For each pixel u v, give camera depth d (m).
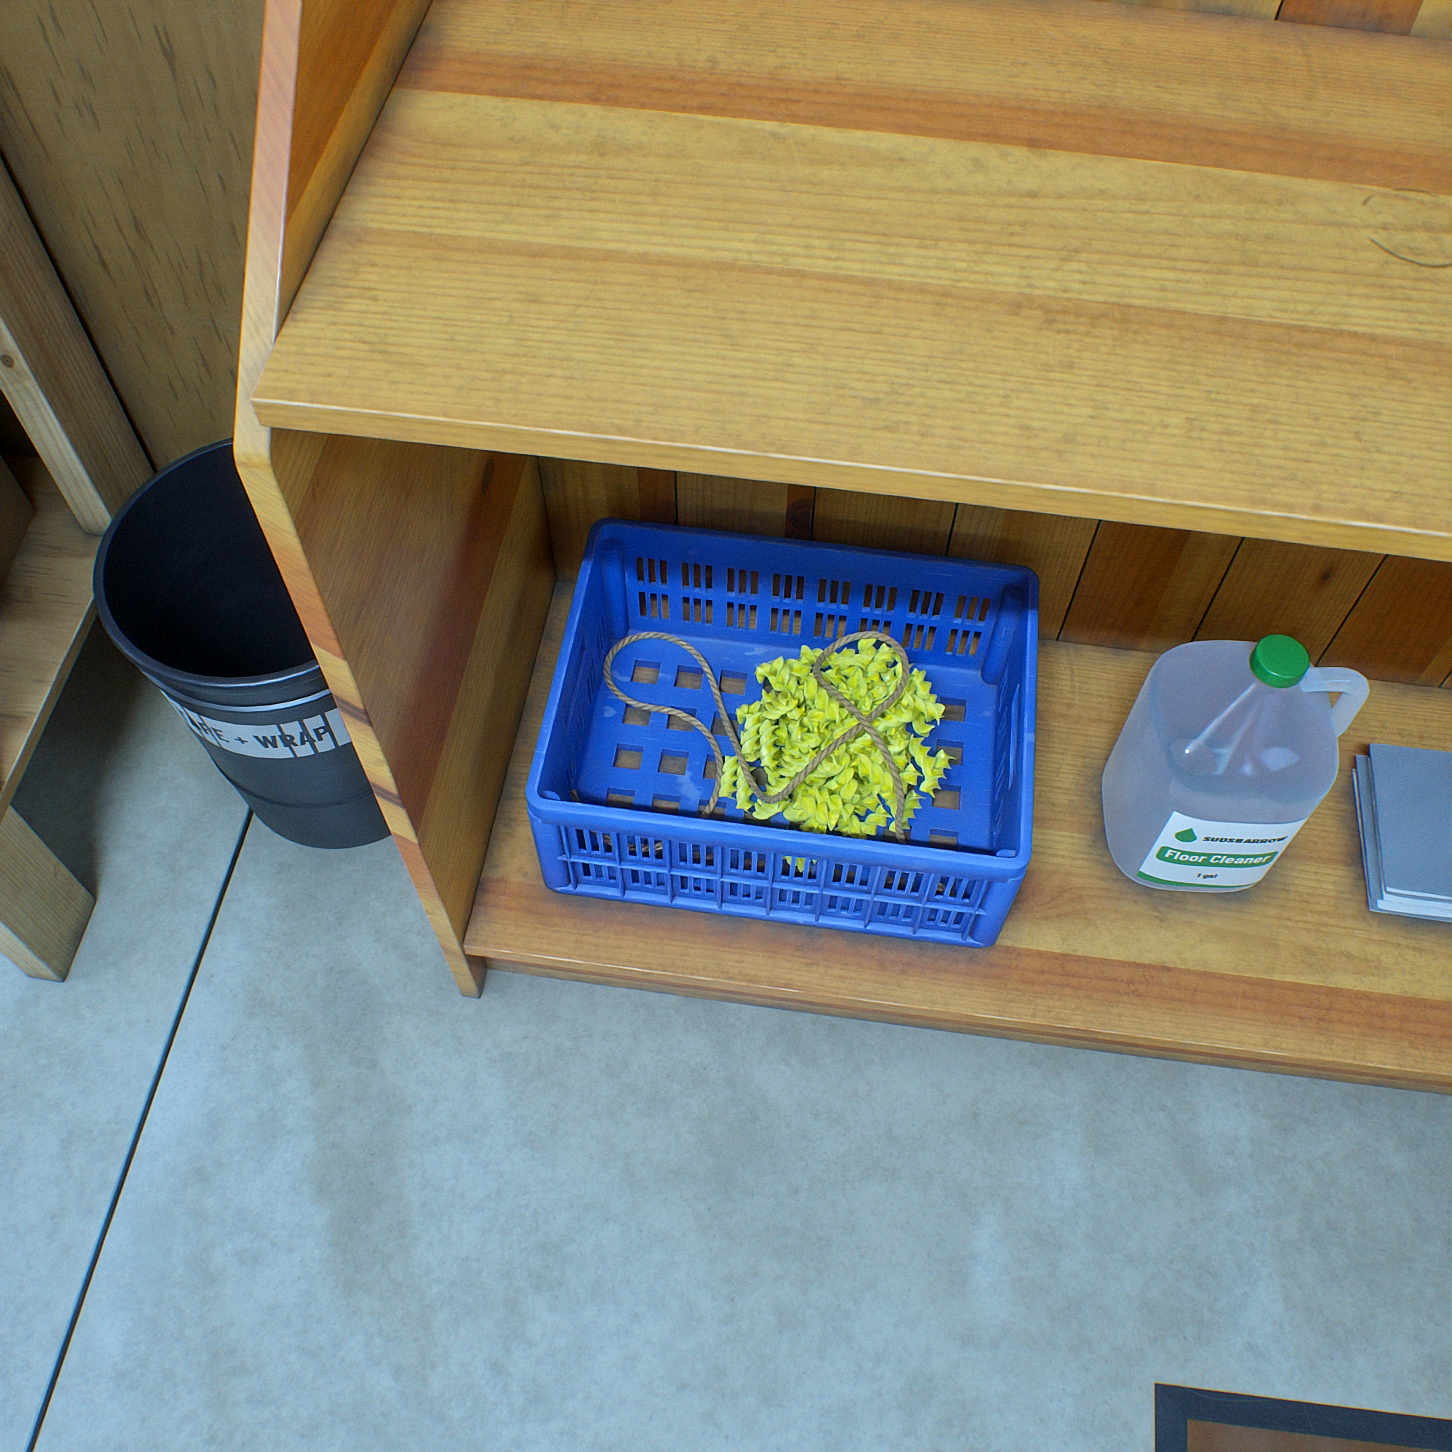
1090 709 1.350
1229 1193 1.225
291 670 1.098
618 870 1.169
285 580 0.768
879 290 0.696
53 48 0.980
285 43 0.654
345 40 0.708
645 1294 1.175
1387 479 0.634
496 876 1.248
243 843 1.395
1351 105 0.787
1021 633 1.219
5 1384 1.126
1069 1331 1.163
